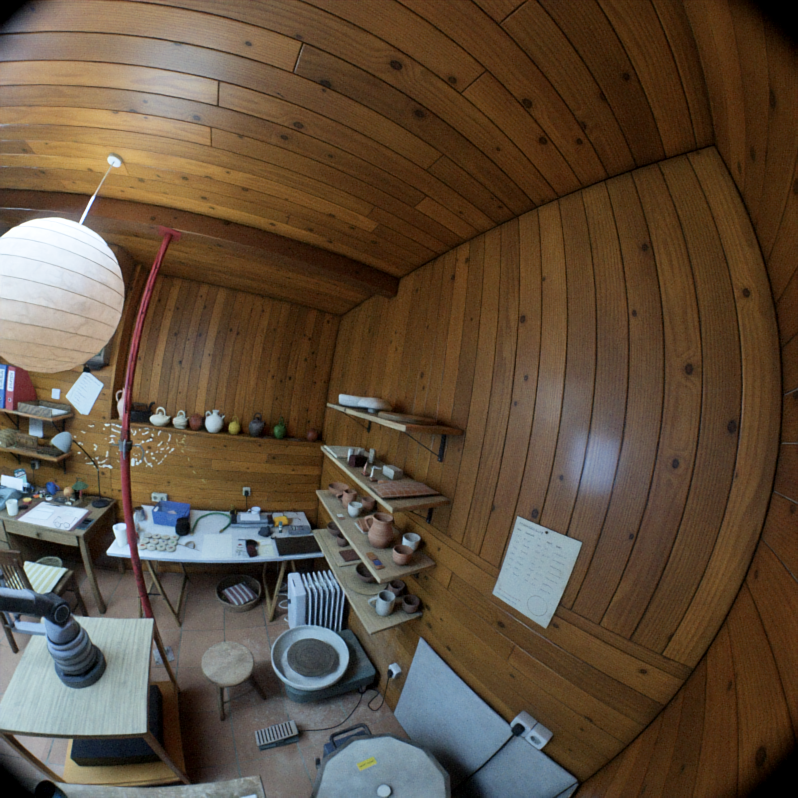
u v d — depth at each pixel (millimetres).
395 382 1391
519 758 303
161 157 503
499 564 680
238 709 674
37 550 683
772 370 187
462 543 824
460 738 493
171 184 654
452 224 930
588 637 383
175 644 914
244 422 2064
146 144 424
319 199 854
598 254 535
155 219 770
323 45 257
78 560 1031
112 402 1328
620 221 467
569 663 387
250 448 1962
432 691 696
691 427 331
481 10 157
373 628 783
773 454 173
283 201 862
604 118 303
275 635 1325
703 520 270
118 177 517
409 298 1393
